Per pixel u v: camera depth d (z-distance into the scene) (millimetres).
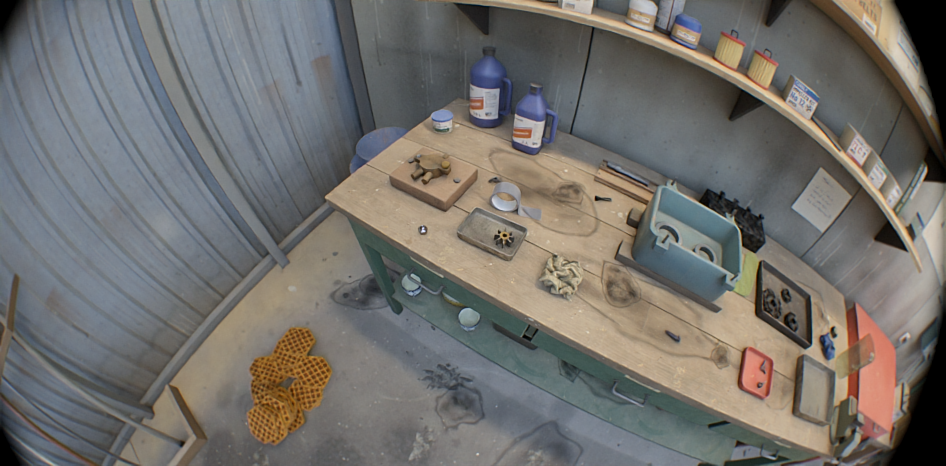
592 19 544
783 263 640
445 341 1454
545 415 1195
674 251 561
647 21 511
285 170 1617
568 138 1027
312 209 1947
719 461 723
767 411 378
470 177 842
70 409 449
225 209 1352
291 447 1076
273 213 1672
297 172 1704
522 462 1060
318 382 1266
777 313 519
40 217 372
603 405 1017
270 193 1591
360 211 825
